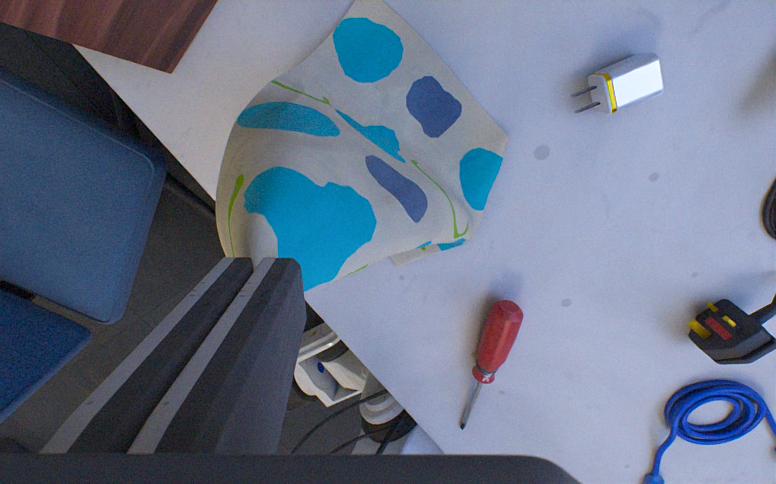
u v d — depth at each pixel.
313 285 0.125
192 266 1.277
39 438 1.752
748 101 0.293
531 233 0.353
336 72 0.281
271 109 0.194
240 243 0.101
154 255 1.269
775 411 0.422
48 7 0.222
